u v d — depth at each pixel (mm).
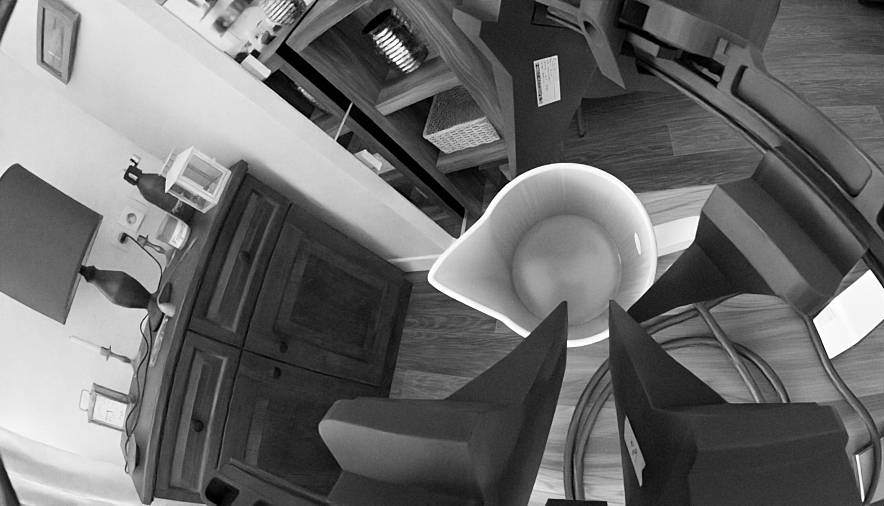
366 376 1217
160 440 627
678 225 128
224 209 832
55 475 461
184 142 898
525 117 140
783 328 200
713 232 59
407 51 871
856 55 676
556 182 155
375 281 1302
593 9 67
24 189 437
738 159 934
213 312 811
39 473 415
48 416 594
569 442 258
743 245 51
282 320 982
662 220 295
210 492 70
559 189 165
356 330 1203
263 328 924
